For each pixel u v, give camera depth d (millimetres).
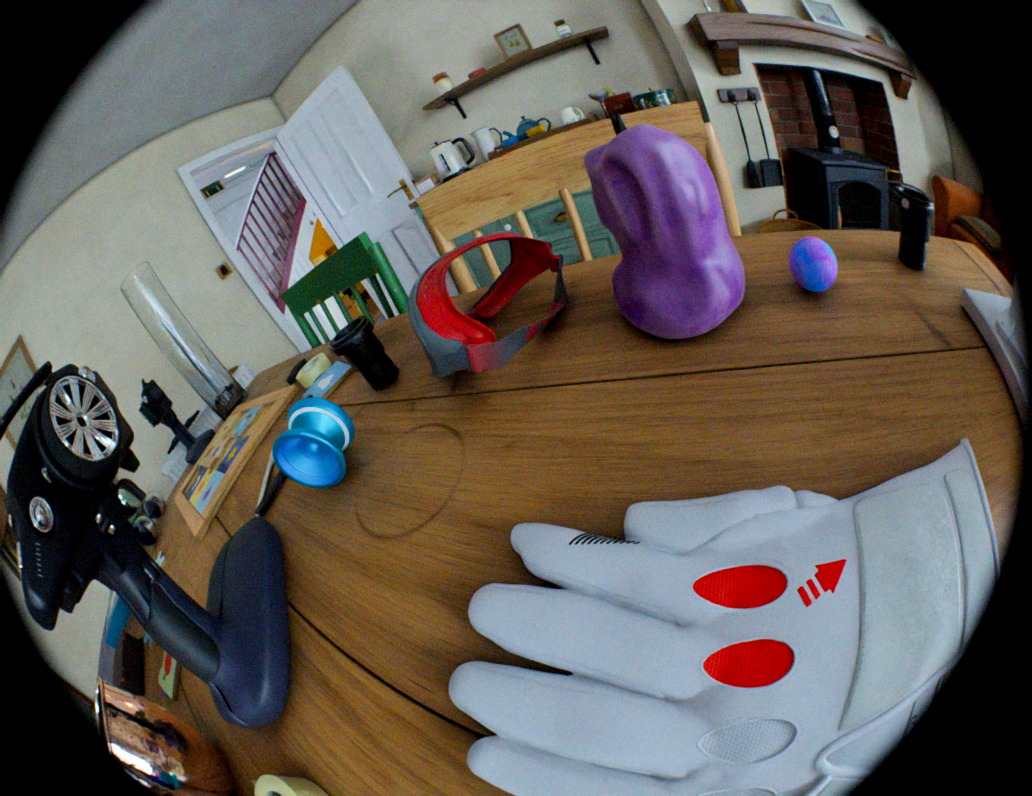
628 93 962
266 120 1402
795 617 51
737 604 66
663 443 134
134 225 804
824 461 86
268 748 70
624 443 144
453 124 1466
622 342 195
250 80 991
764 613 58
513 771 52
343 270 552
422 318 192
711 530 87
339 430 226
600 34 819
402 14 909
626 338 196
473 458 180
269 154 2368
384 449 225
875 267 119
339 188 1800
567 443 159
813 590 52
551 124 1341
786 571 62
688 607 73
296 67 1183
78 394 65
